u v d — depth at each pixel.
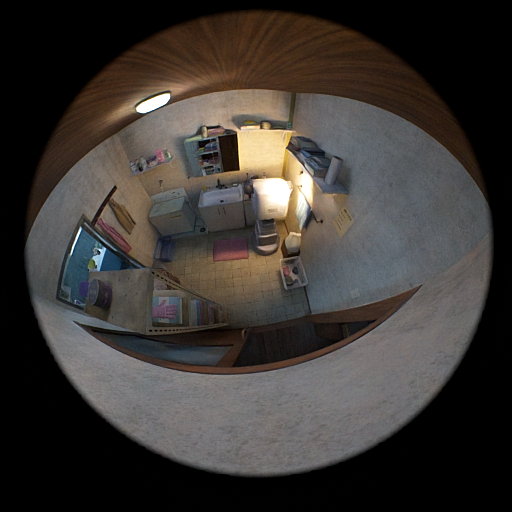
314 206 1.511
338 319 1.022
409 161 0.305
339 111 0.619
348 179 0.858
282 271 2.025
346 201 0.950
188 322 0.711
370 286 0.758
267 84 0.621
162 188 1.991
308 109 0.979
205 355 0.436
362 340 0.226
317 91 0.590
